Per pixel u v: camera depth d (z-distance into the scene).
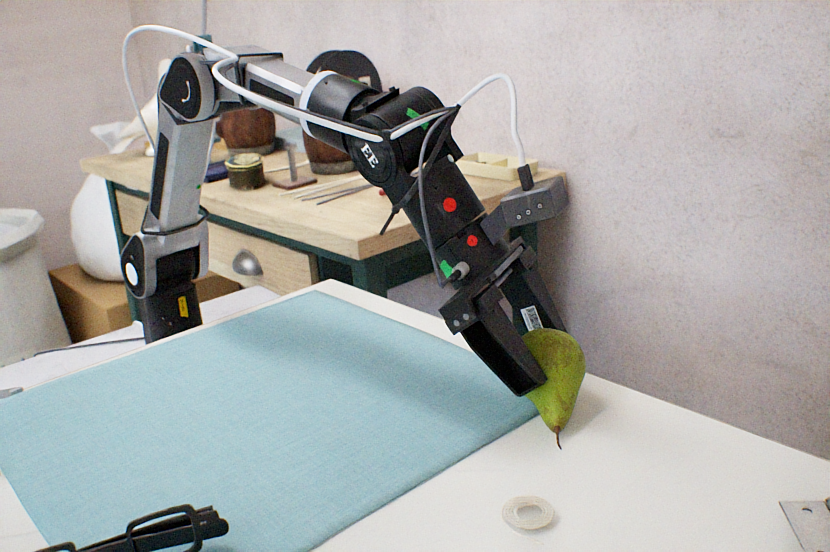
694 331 1.347
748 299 1.256
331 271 1.389
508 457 0.592
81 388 0.750
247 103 0.751
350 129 0.609
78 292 2.465
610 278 1.456
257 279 1.524
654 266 1.376
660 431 0.609
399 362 0.754
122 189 1.976
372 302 0.913
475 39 1.563
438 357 0.758
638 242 1.389
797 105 1.124
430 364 0.745
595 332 1.516
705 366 1.348
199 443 0.643
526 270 0.675
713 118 1.225
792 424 1.252
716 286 1.294
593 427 0.622
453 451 0.602
